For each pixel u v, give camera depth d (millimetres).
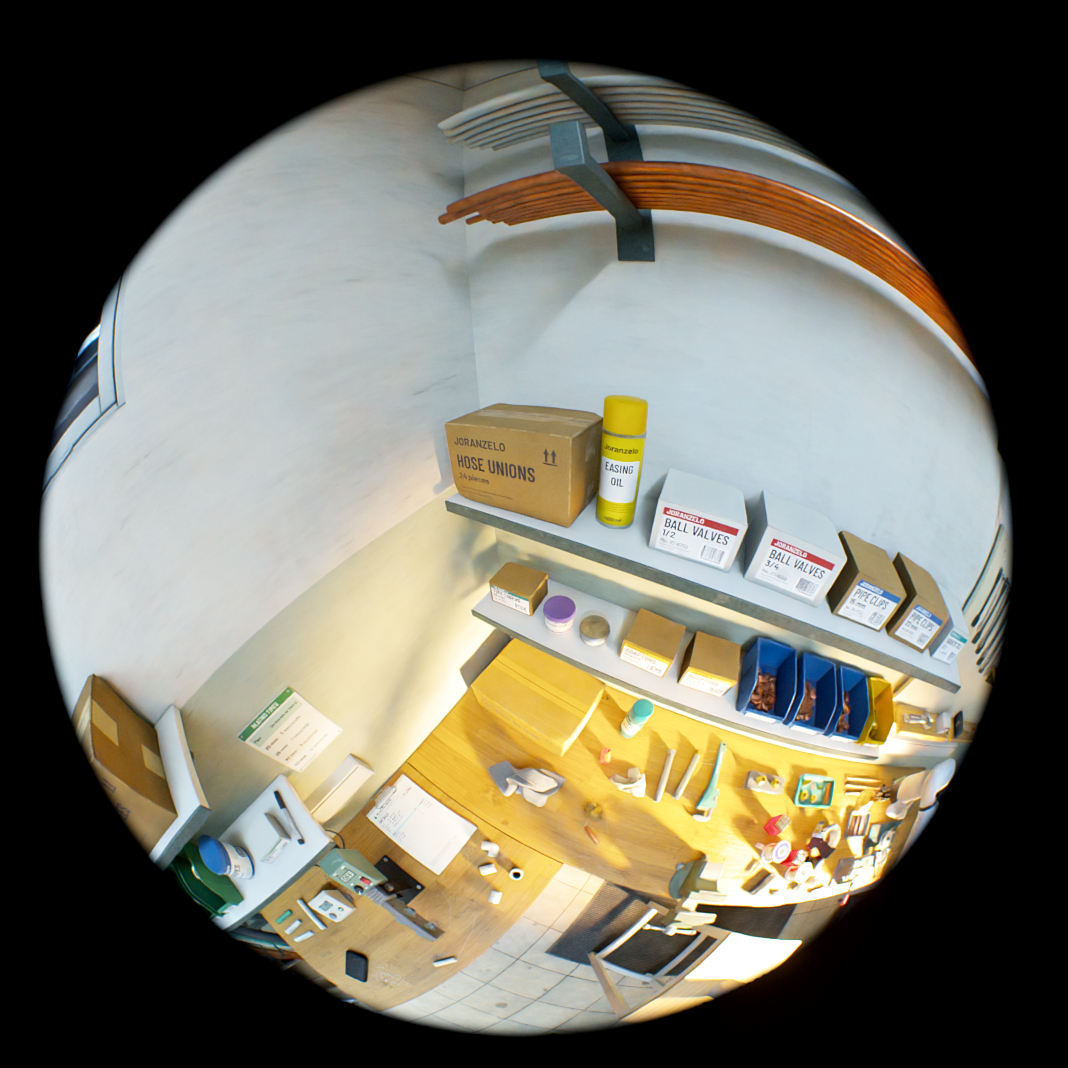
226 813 223
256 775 327
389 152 142
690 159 117
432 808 665
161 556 186
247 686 332
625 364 439
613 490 438
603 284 368
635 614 733
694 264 270
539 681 872
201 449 214
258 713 349
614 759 783
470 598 868
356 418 415
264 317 214
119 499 108
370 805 643
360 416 420
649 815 615
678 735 811
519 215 287
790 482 375
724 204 137
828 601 308
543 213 280
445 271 415
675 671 594
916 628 169
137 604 148
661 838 544
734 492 397
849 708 367
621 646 663
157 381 115
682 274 292
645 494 560
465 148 219
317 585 441
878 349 146
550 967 381
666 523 397
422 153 183
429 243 351
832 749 326
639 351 413
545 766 787
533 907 760
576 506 483
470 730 891
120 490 107
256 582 337
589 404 519
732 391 364
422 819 631
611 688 990
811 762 561
